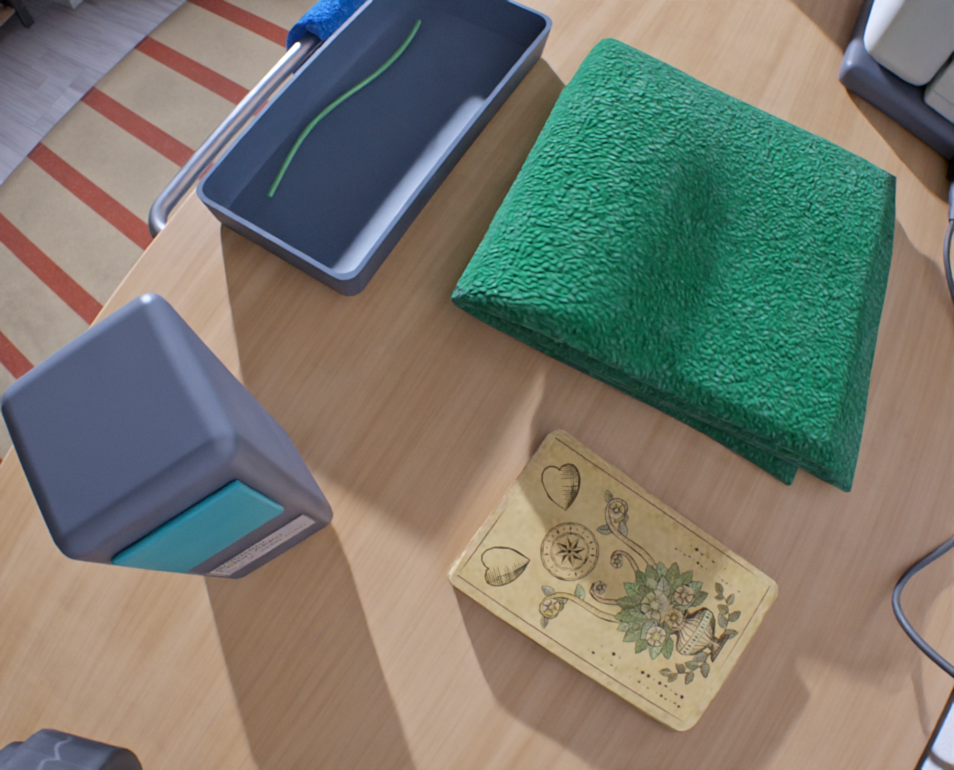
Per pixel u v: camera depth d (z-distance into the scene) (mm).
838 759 217
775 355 240
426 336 262
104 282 1212
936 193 290
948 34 242
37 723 215
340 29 278
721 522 244
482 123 278
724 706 225
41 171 1285
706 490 248
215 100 1332
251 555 205
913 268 277
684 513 245
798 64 309
